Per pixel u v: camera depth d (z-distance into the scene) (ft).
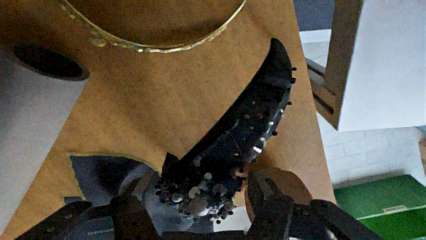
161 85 0.703
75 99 0.627
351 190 4.271
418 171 4.227
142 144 0.813
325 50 3.069
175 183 0.483
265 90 0.464
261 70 0.489
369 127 0.837
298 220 0.376
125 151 0.827
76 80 0.572
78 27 0.615
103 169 0.858
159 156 0.842
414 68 0.728
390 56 0.707
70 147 0.812
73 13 0.568
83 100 0.722
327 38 2.564
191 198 0.464
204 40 0.618
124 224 0.291
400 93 0.771
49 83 0.534
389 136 3.812
